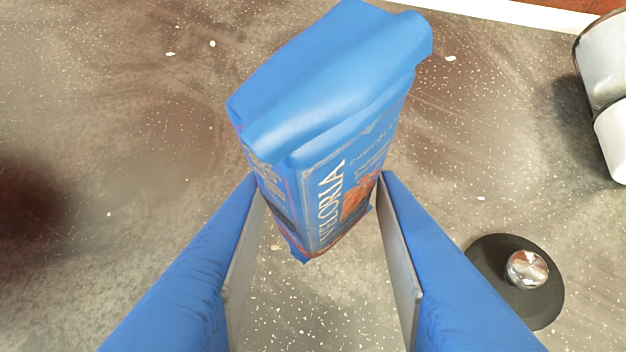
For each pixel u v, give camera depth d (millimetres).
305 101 68
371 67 71
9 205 283
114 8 375
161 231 270
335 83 69
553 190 277
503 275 241
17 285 256
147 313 75
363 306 244
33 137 309
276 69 75
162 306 77
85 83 333
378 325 239
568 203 272
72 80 335
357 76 70
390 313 242
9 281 257
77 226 274
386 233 117
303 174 75
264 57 342
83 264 261
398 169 288
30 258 264
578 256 255
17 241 270
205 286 82
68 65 343
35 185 290
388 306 244
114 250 265
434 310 76
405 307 91
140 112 318
